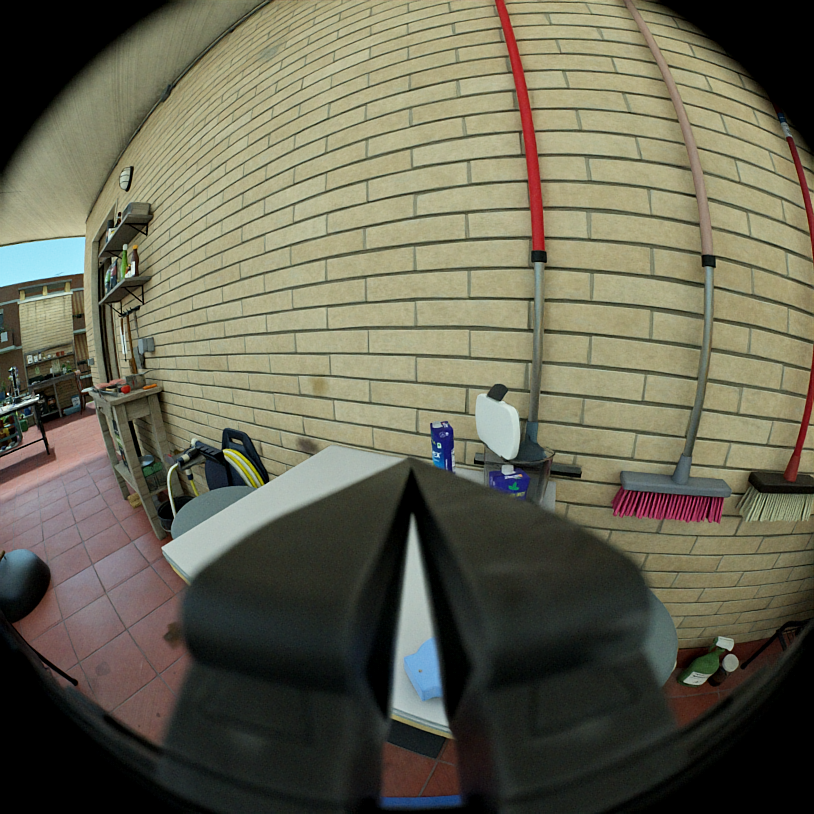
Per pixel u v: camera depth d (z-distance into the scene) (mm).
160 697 521
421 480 69
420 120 546
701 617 541
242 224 848
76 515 1343
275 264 828
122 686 479
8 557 545
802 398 332
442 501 54
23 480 1501
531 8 301
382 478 71
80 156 992
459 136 531
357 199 671
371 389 801
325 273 768
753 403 411
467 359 682
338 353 820
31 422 3153
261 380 977
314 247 758
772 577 407
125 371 1707
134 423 1864
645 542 595
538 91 419
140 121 1069
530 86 421
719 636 468
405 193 622
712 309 394
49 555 893
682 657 577
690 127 282
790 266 282
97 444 2625
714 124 261
